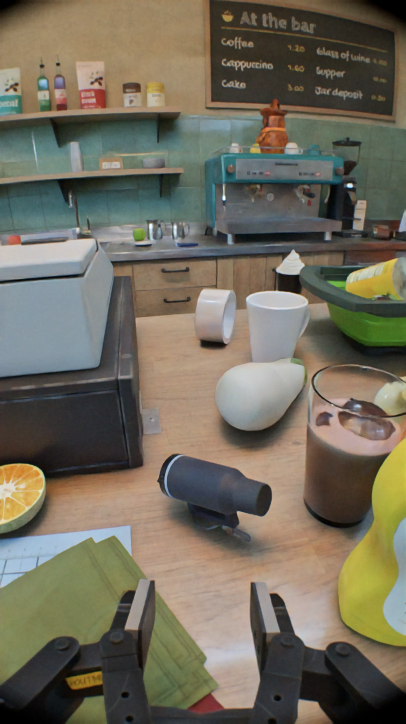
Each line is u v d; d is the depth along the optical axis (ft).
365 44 6.223
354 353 1.863
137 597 0.459
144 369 1.754
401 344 1.721
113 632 0.382
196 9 5.642
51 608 0.673
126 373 0.996
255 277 6.177
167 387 1.588
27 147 6.239
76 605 0.682
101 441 1.060
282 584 0.768
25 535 0.895
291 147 5.897
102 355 1.110
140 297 5.984
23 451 1.029
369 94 6.717
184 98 6.356
